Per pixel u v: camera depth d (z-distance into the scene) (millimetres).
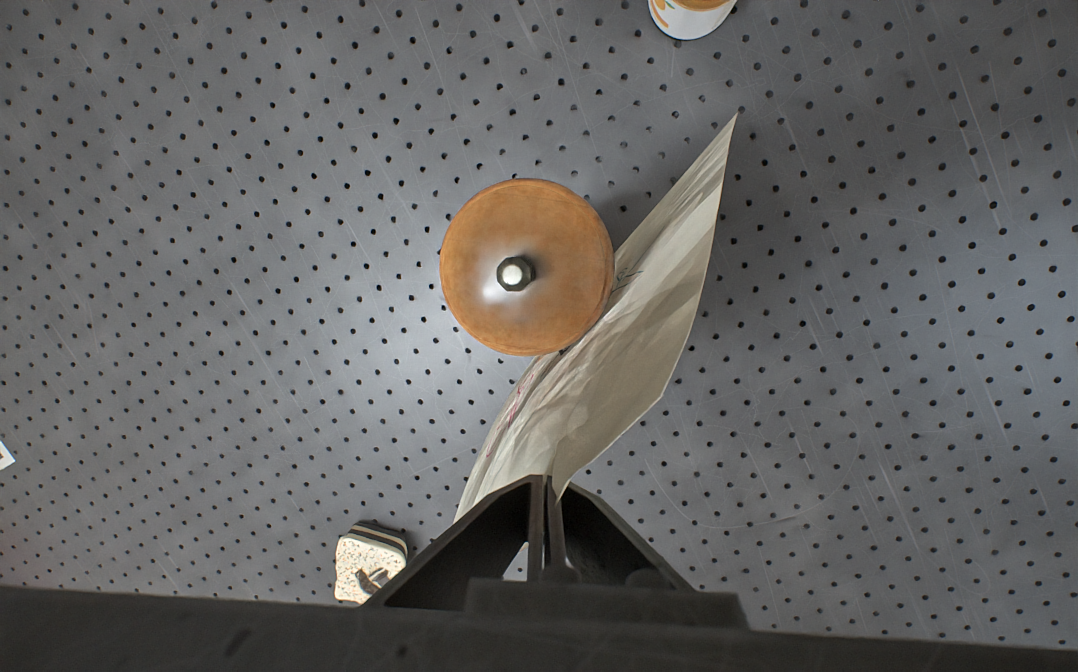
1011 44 359
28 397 534
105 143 459
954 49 364
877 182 390
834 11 368
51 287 500
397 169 432
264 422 506
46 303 505
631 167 409
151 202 467
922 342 413
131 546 564
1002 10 355
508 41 399
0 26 446
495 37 399
